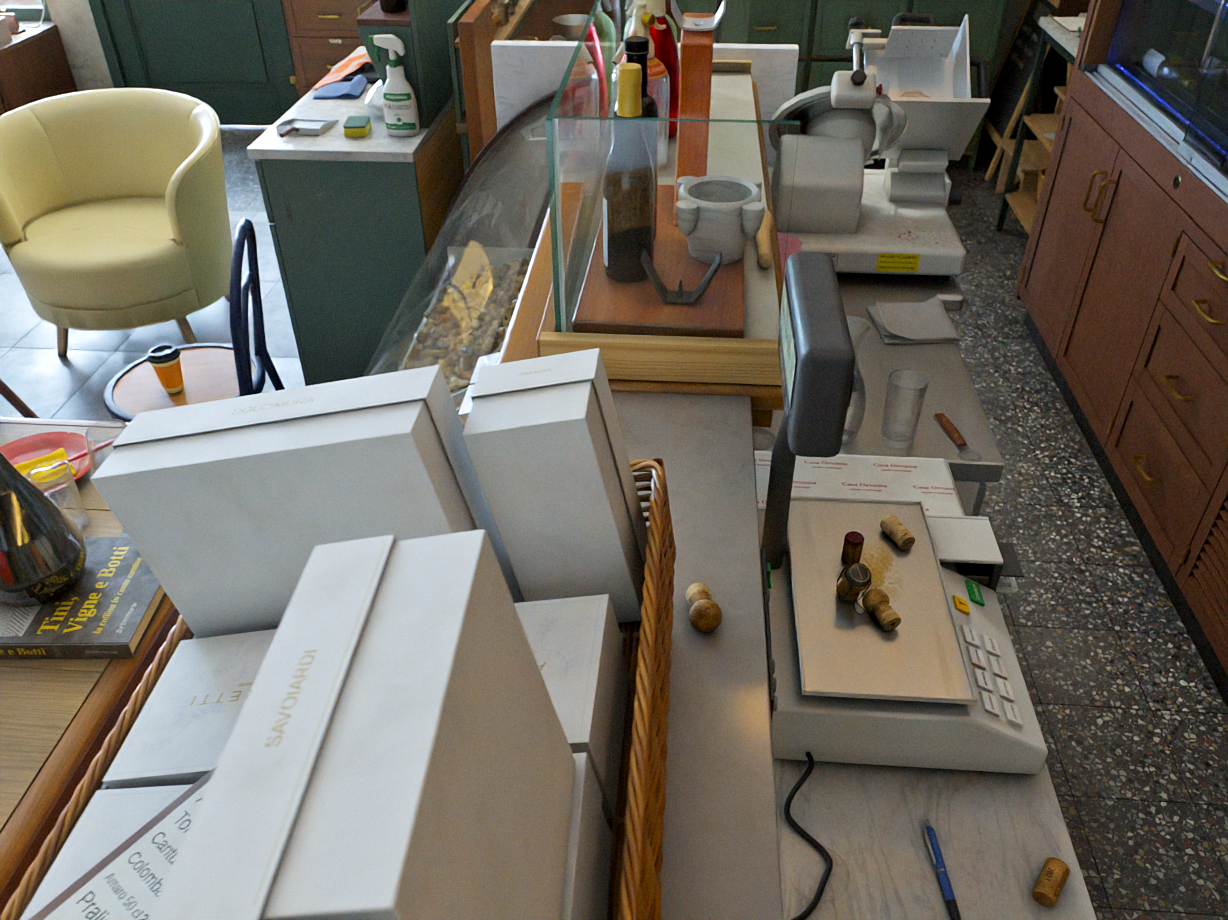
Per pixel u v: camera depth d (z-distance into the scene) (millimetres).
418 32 2739
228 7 5323
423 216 2870
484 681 472
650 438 1161
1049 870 979
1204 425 2358
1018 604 2565
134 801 678
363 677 439
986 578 1251
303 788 392
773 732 1069
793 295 976
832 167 2057
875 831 1040
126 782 700
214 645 795
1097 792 2111
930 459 1548
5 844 1188
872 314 1980
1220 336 2304
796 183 2060
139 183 3704
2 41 5077
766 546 1201
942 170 2214
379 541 515
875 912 968
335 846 369
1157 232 2635
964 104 2028
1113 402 2846
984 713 1052
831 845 1027
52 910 615
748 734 818
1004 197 4370
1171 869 1968
